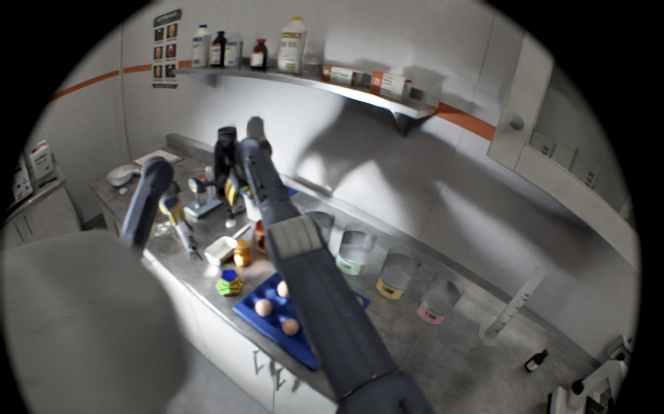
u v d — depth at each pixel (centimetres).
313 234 52.3
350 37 74.7
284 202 59.9
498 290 96.1
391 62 74.0
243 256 93.5
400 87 66.5
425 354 82.9
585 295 72.3
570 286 75.7
